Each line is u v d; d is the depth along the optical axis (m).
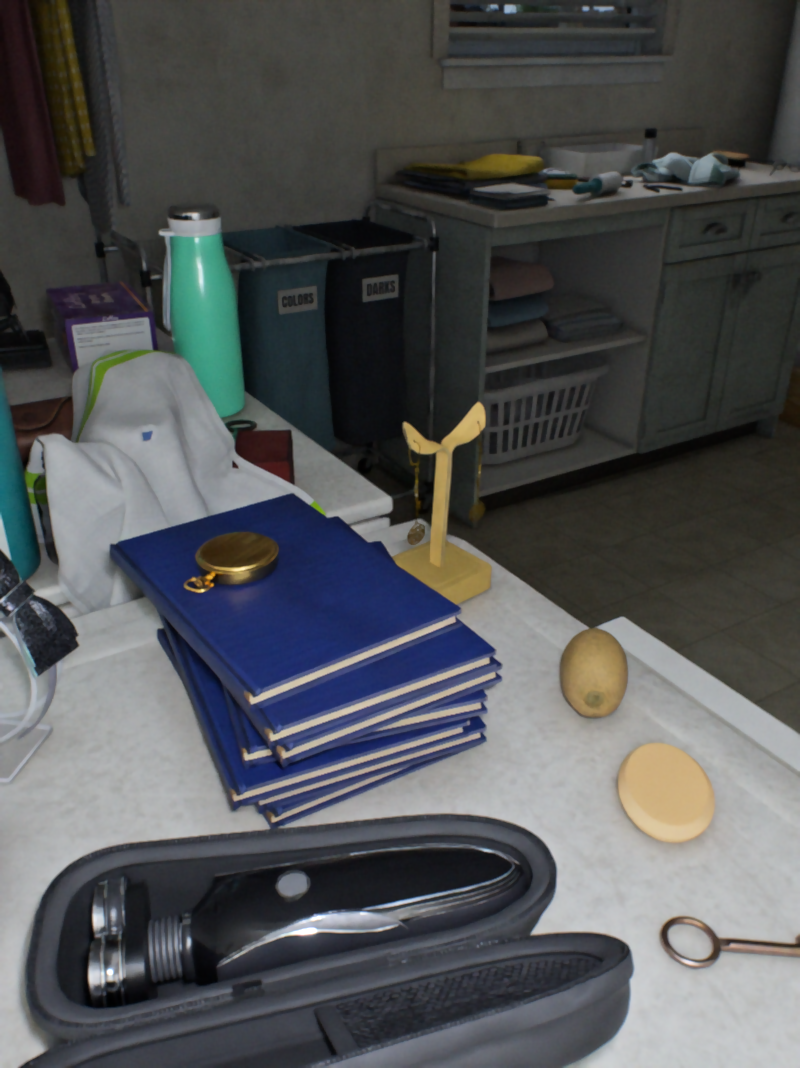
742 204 2.729
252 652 0.464
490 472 2.787
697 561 2.552
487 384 3.228
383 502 0.845
